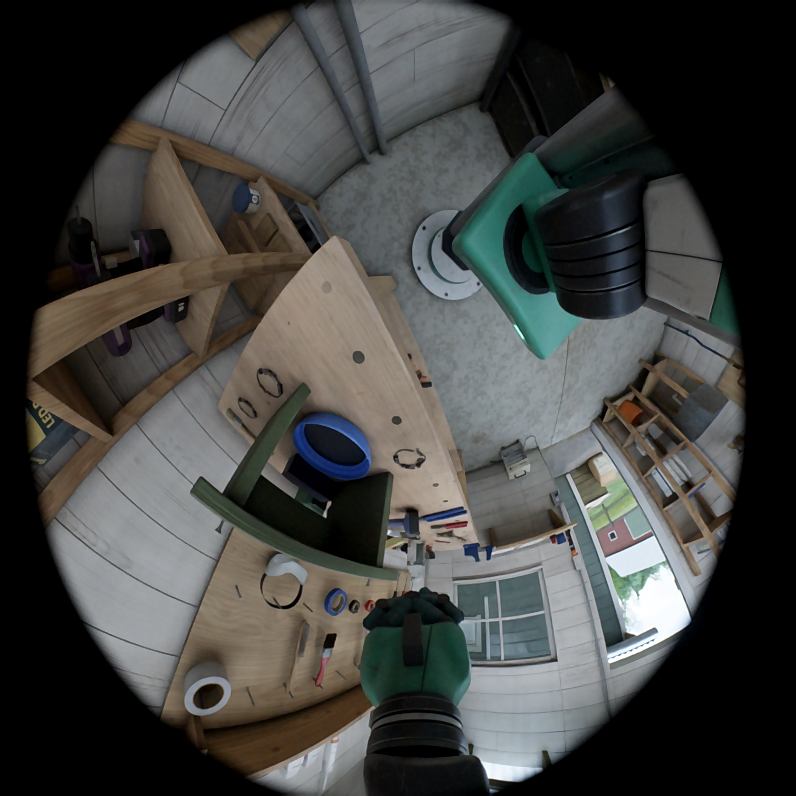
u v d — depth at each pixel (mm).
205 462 314
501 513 1327
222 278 191
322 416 293
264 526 125
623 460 665
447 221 615
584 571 485
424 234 680
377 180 551
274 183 328
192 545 196
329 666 272
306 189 506
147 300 74
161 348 229
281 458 465
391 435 313
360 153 432
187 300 214
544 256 138
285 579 369
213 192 202
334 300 187
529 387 1121
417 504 497
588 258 60
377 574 211
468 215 356
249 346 240
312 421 277
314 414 300
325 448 366
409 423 288
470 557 1204
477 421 1415
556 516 861
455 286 815
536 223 90
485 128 264
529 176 89
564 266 87
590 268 63
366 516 330
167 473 203
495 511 1381
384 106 210
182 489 229
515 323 248
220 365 424
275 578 344
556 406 1159
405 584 857
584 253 60
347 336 214
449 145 375
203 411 344
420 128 338
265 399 314
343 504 399
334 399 282
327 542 318
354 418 301
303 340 224
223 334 415
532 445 1502
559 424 1269
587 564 812
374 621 94
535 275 170
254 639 180
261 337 227
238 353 500
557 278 106
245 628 182
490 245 168
